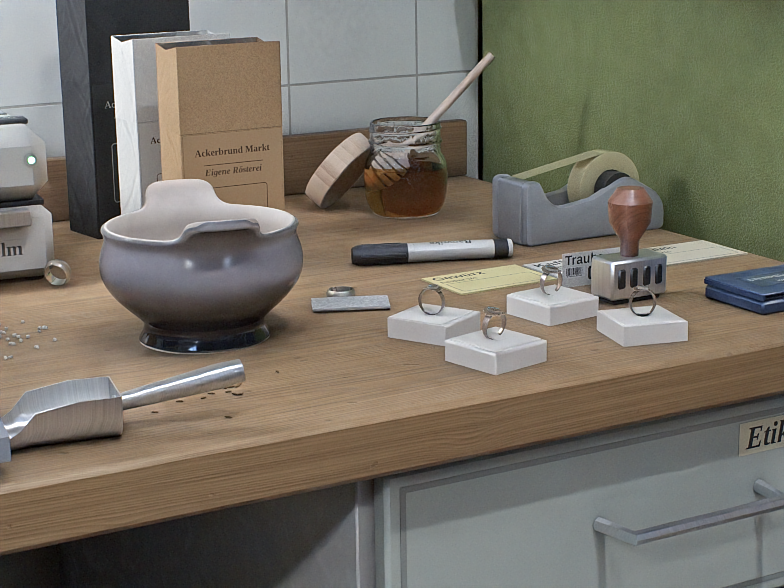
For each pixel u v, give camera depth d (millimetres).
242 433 960
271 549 1169
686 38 1481
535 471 1080
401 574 1044
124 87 1405
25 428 925
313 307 1226
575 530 1107
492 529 1073
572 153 1659
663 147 1530
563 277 1287
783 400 1176
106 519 914
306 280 1328
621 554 1131
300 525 1120
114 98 1427
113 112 1479
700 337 1145
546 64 1678
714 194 1475
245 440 950
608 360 1094
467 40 1777
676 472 1140
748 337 1144
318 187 1581
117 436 958
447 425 1013
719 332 1157
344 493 1052
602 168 1479
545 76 1682
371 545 1052
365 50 1719
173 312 1101
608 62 1587
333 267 1372
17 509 887
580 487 1101
